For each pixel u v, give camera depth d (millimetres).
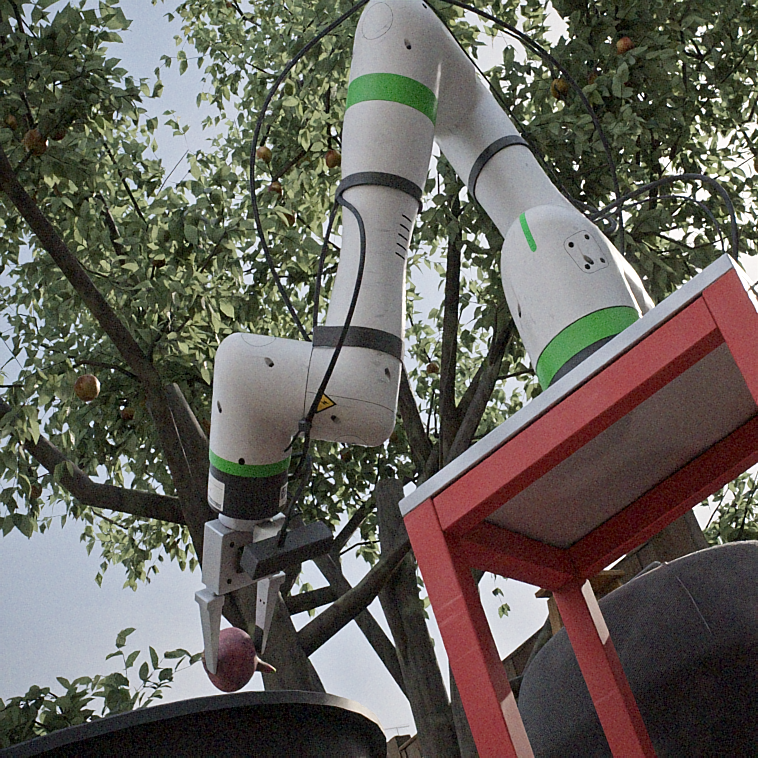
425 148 1549
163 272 5441
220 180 3363
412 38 1557
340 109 5334
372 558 5695
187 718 1316
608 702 1385
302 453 1480
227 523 1495
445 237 4089
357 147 1525
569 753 1550
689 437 1355
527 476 1170
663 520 1417
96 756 1255
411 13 1566
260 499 1472
